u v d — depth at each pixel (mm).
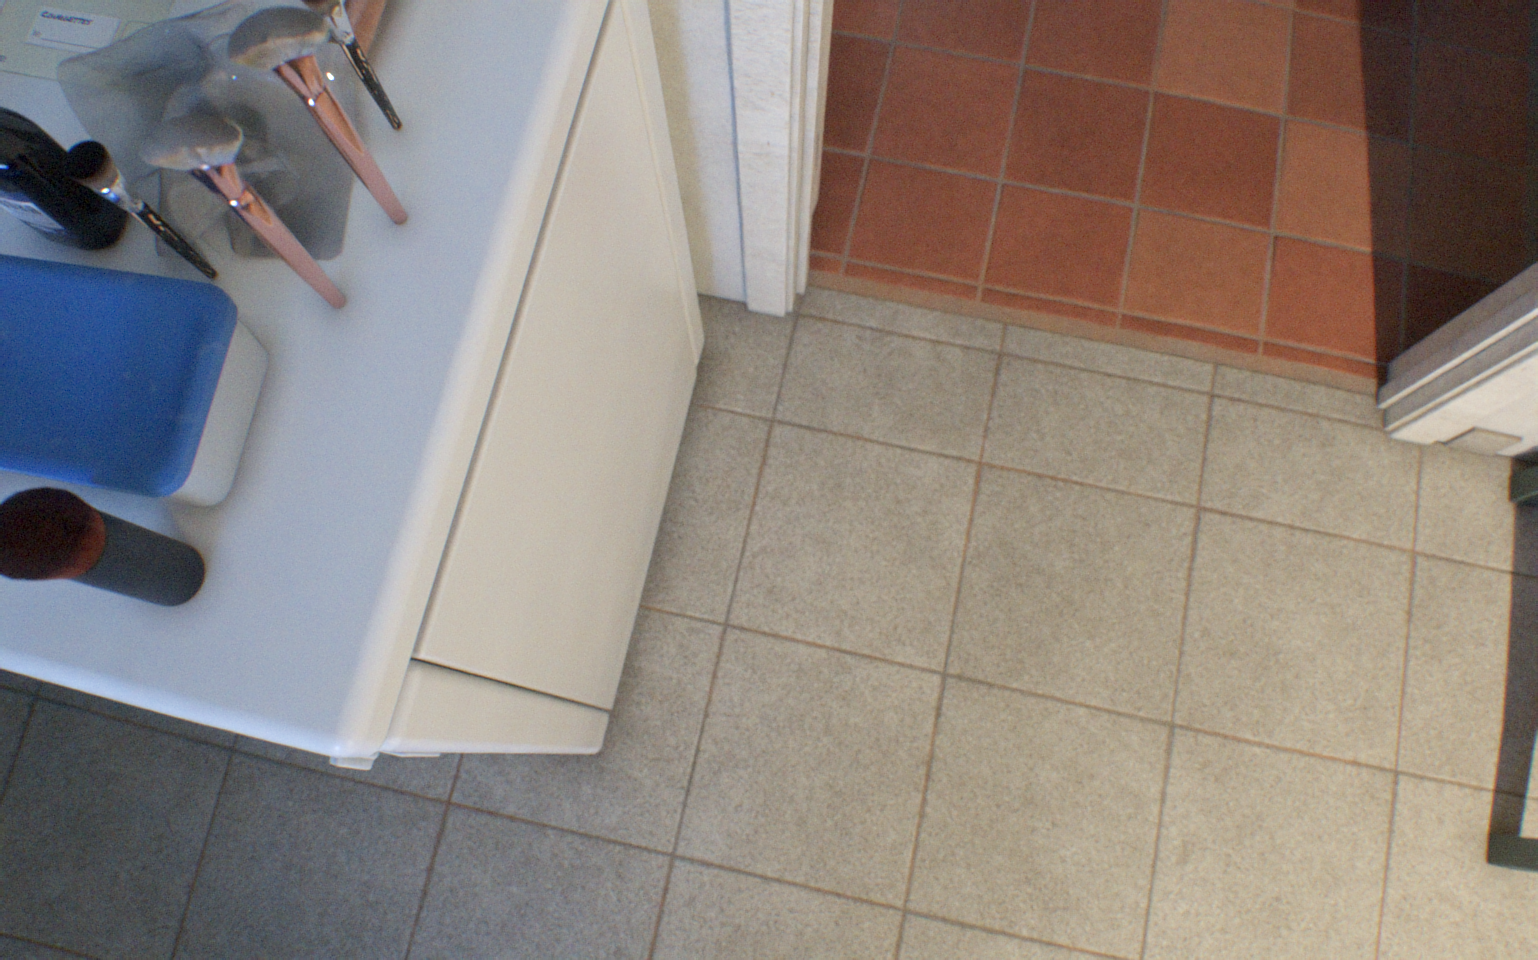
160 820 1381
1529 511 1478
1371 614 1443
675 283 1198
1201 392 1526
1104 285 1568
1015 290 1568
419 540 603
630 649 1435
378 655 585
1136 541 1470
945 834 1374
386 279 637
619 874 1363
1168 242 1585
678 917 1350
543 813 1383
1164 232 1589
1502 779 1385
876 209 1601
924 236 1590
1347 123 1636
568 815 1382
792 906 1353
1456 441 1476
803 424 1517
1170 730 1407
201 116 461
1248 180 1610
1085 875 1361
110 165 514
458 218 647
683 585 1457
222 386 620
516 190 654
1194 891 1355
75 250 643
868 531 1475
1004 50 1670
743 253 1412
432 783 1393
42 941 1341
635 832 1376
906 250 1584
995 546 1469
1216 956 1334
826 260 1581
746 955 1338
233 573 592
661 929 1346
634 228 950
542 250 710
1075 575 1459
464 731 759
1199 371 1533
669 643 1437
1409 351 1477
